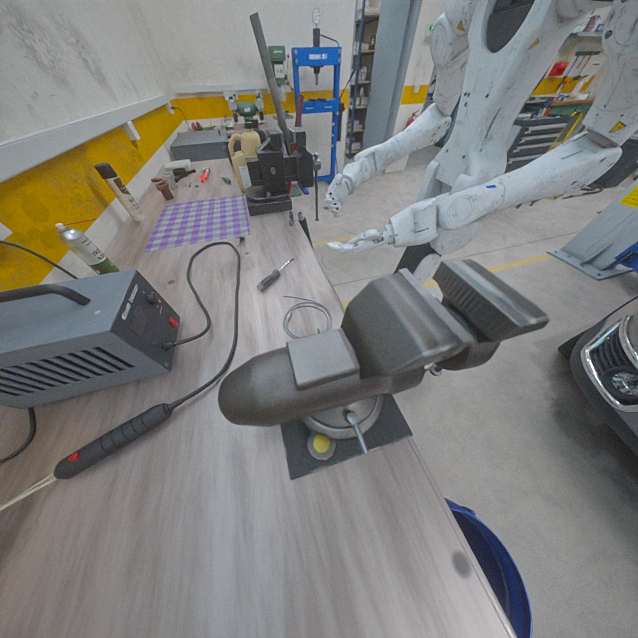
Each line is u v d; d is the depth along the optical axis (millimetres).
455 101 664
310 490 347
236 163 1108
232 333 562
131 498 346
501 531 907
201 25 2308
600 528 906
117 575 292
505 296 237
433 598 273
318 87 2943
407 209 492
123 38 1561
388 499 337
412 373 274
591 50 3532
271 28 2453
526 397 1270
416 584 281
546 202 3049
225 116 2712
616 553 858
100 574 293
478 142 495
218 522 325
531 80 414
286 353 279
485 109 451
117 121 1135
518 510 949
